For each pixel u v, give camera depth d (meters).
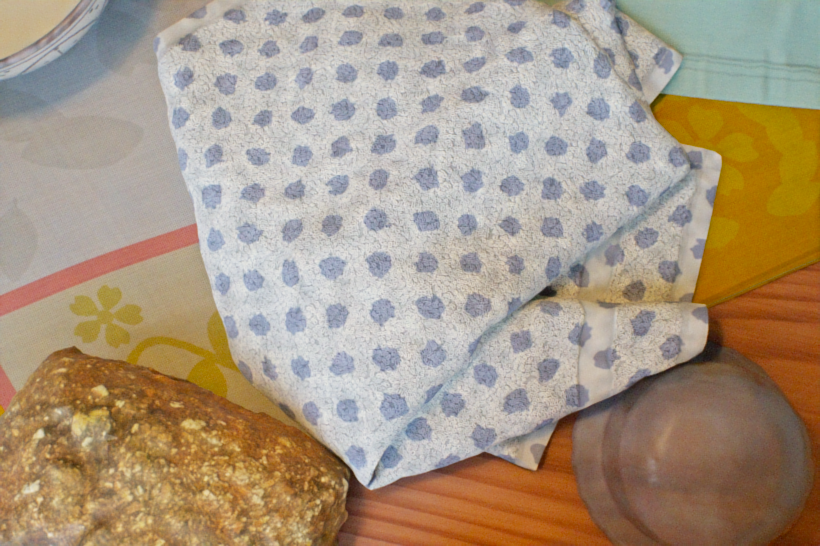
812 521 0.402
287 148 0.388
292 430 0.369
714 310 0.415
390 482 0.382
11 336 0.410
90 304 0.412
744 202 0.421
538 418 0.376
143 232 0.417
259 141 0.390
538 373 0.376
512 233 0.378
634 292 0.411
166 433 0.333
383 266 0.358
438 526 0.401
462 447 0.375
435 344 0.354
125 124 0.424
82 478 0.320
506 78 0.375
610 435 0.407
